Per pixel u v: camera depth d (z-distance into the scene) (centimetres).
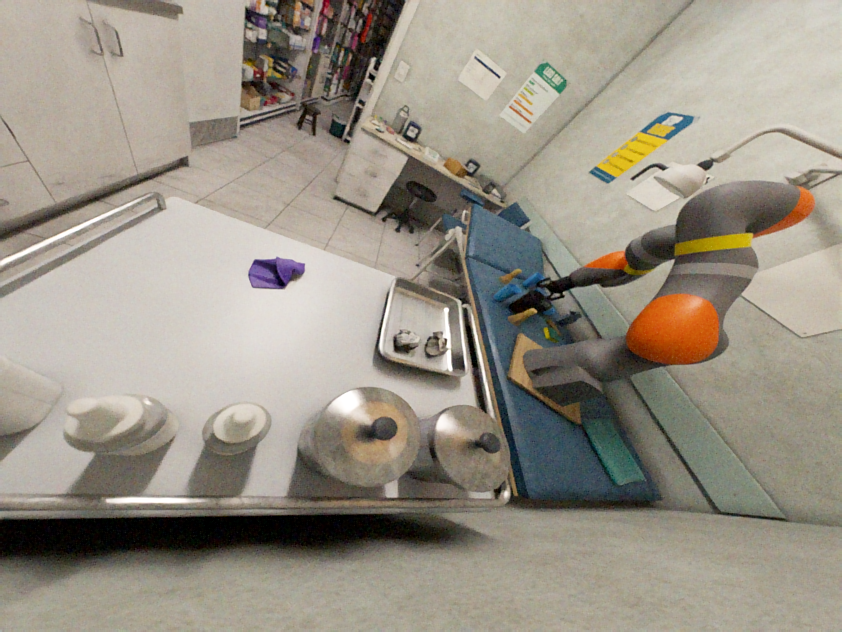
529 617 13.3
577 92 197.9
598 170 164.0
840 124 83.8
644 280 113.7
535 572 19.8
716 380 82.9
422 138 229.9
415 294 50.8
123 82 108.7
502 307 111.9
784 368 72.9
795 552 30.8
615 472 74.9
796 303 75.7
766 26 115.9
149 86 120.3
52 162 98.4
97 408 11.8
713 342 56.0
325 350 34.0
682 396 86.9
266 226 173.8
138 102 118.9
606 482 71.6
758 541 36.3
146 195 32.7
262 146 244.4
